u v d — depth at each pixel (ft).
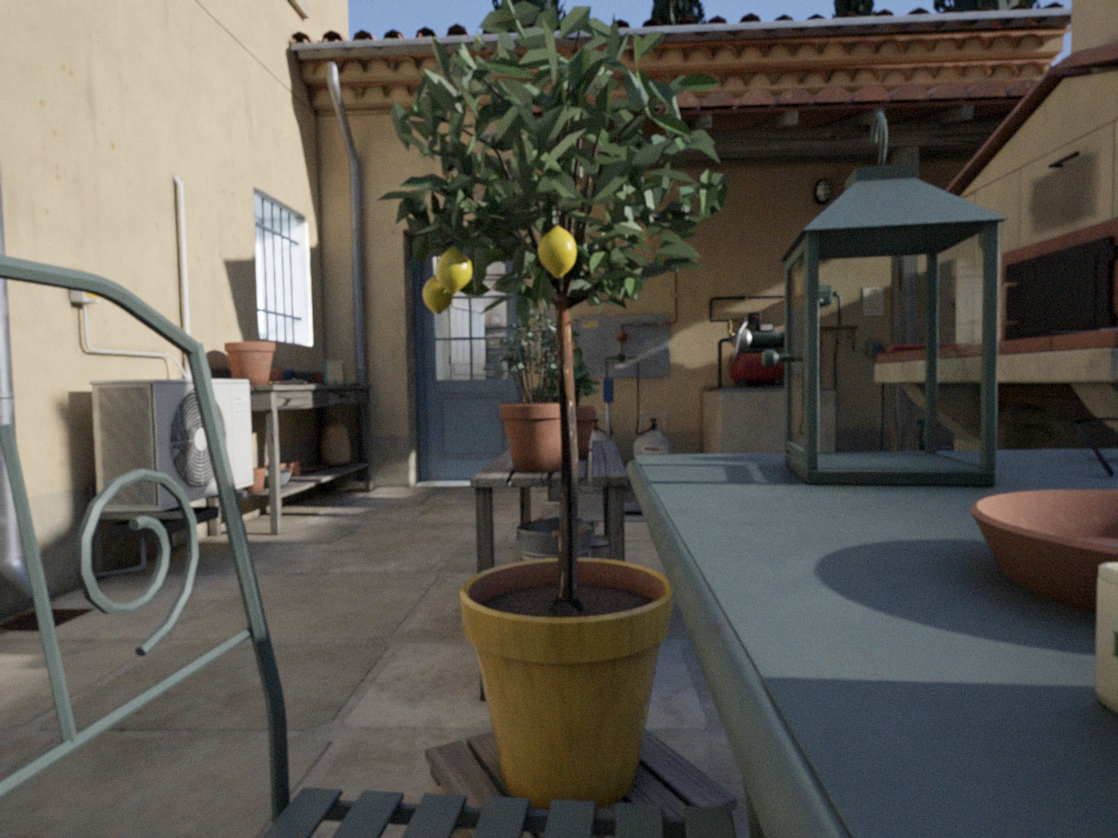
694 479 1.846
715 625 0.766
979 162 8.603
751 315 17.300
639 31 15.987
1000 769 0.460
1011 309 7.877
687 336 18.041
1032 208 7.649
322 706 5.839
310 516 14.487
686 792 4.081
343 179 18.186
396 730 5.429
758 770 0.503
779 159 17.525
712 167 17.793
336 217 18.245
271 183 15.542
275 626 7.827
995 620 0.741
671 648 6.970
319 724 5.536
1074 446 8.512
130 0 10.840
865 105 12.061
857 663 0.635
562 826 1.887
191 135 12.445
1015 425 8.527
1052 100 7.291
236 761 4.995
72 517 9.467
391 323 18.332
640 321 17.759
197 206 12.599
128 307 1.770
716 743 5.126
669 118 3.835
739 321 17.264
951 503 1.429
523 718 3.835
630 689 3.864
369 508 15.326
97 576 9.756
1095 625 0.721
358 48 16.622
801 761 0.483
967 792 0.435
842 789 0.441
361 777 4.763
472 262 4.678
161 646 7.303
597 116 3.440
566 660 3.628
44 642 1.387
